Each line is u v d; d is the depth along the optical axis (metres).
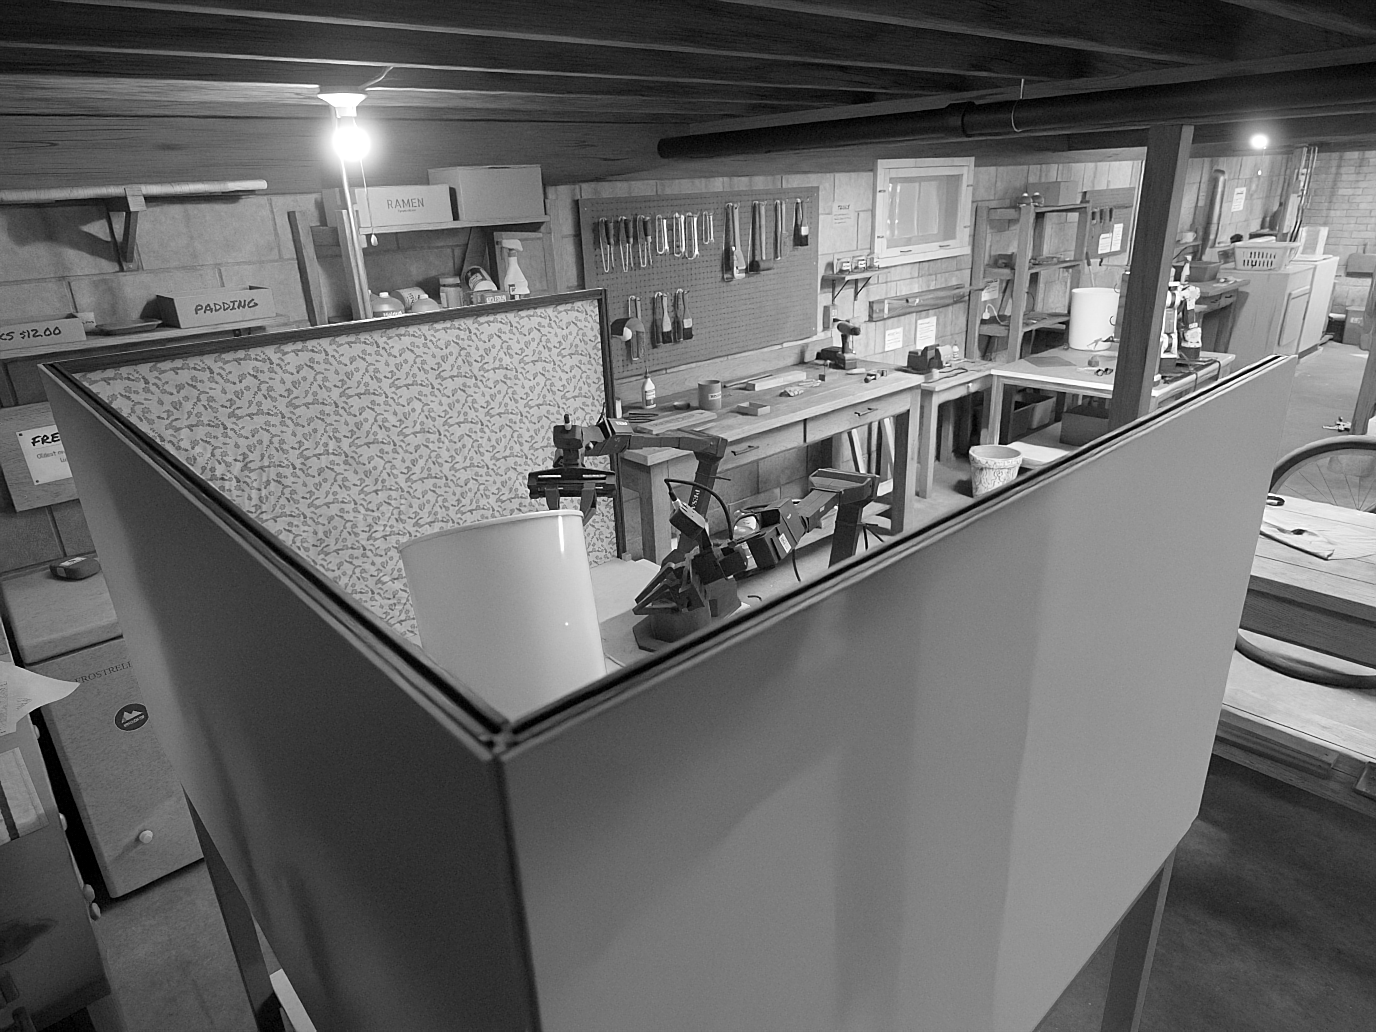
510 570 1.209
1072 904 0.982
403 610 1.910
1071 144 5.961
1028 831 0.825
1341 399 6.862
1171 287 4.695
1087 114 2.384
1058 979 1.019
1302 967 2.077
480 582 1.202
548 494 1.439
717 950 0.514
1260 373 0.973
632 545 4.174
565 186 3.451
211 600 0.760
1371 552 2.326
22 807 1.440
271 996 1.863
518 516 1.219
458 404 1.877
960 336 5.665
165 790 2.400
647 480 3.303
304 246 2.779
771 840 0.524
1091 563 0.765
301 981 1.008
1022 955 0.906
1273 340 7.455
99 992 1.118
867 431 5.233
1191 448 0.870
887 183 4.735
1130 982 1.415
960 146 5.147
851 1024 0.665
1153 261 2.554
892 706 0.585
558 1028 0.434
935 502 5.094
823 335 4.739
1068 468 0.697
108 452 1.007
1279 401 1.048
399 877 0.530
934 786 0.660
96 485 1.199
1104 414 5.137
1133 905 1.243
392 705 0.443
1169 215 2.495
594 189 3.544
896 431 4.436
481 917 0.429
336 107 2.014
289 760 0.692
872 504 4.604
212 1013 2.081
